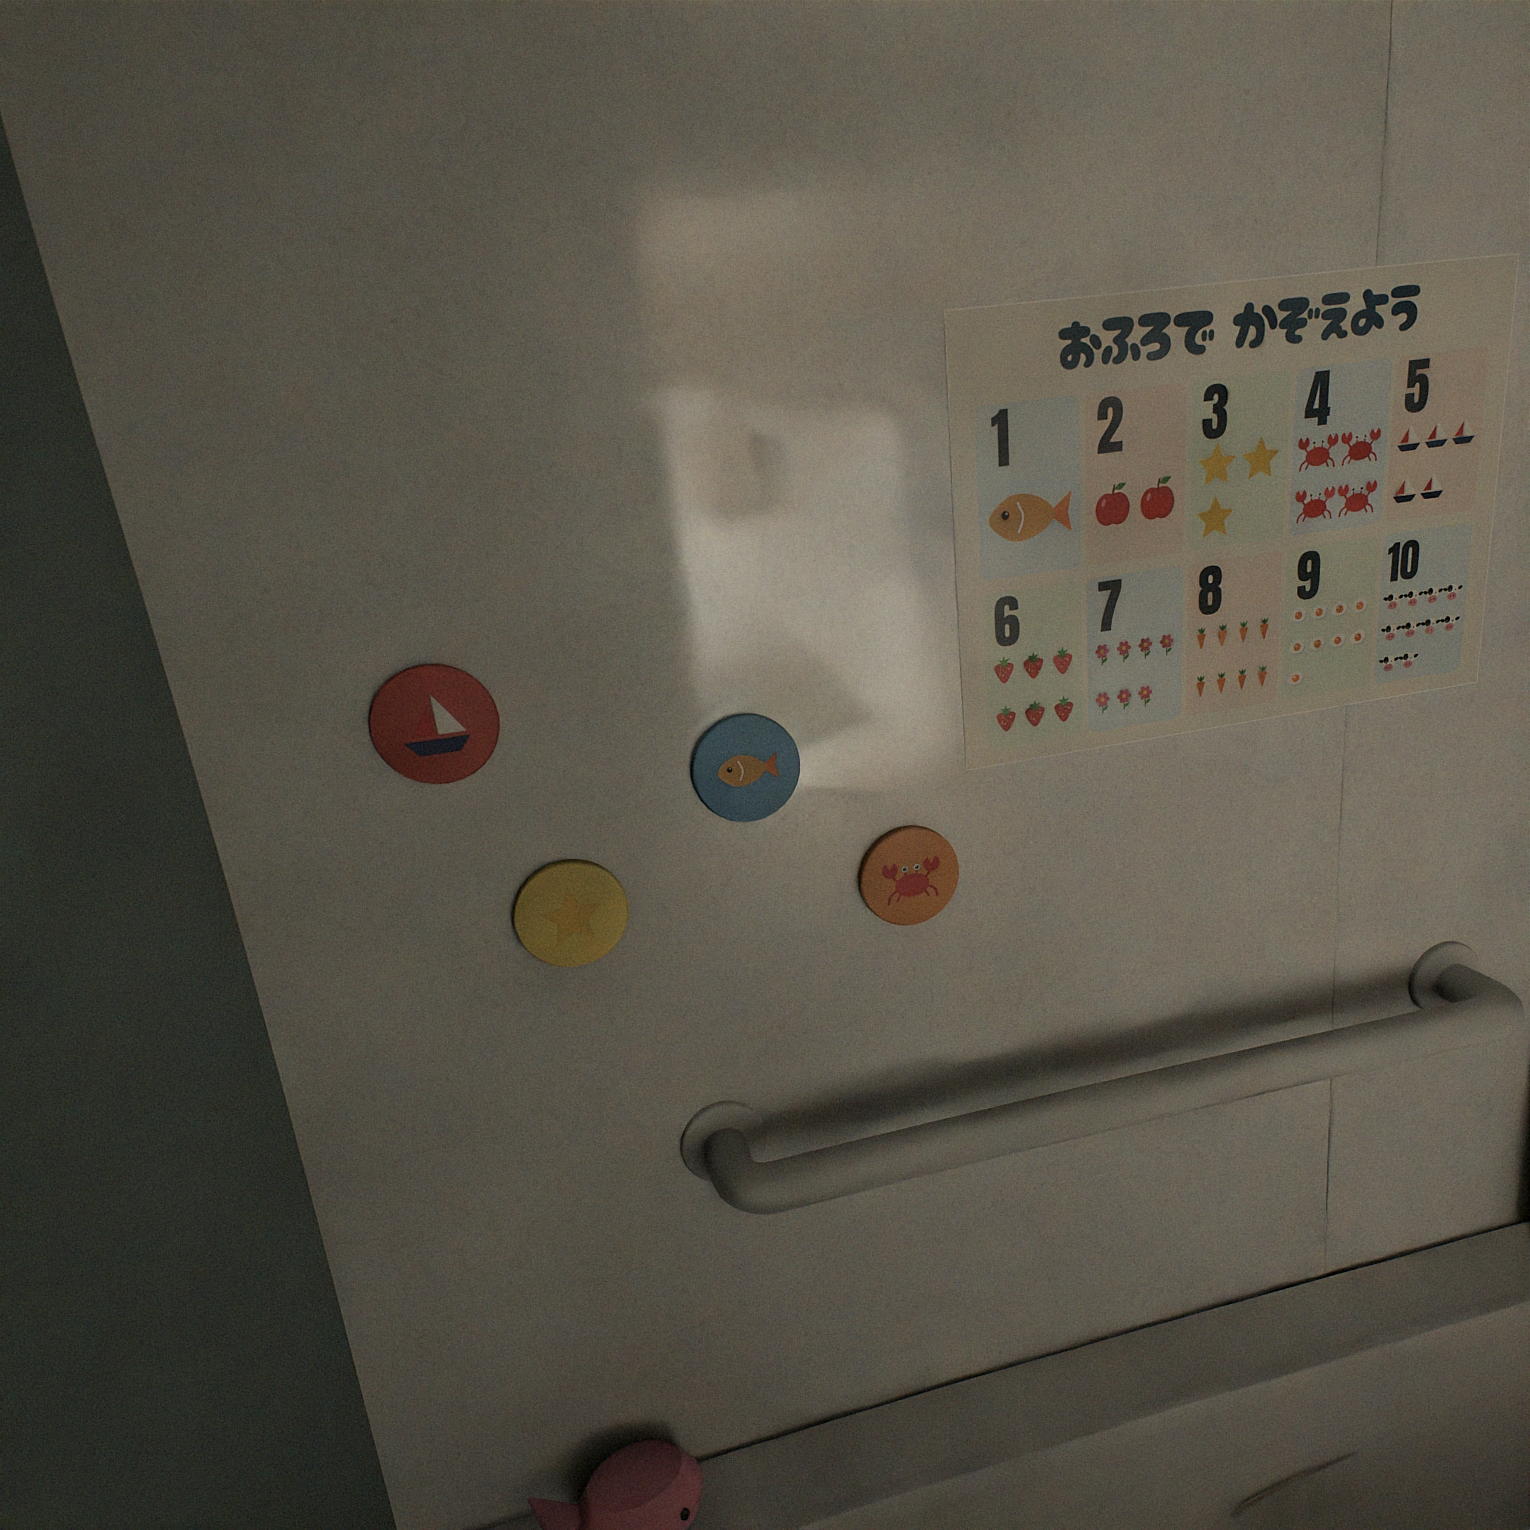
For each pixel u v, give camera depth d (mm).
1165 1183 799
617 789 618
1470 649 738
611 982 648
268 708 561
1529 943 823
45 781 408
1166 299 621
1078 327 613
